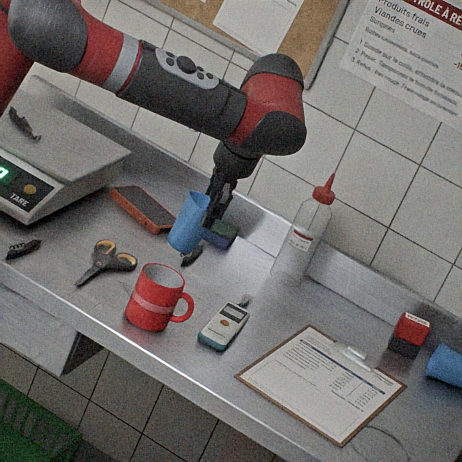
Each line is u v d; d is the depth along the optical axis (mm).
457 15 2535
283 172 2772
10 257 2372
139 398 3073
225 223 2769
